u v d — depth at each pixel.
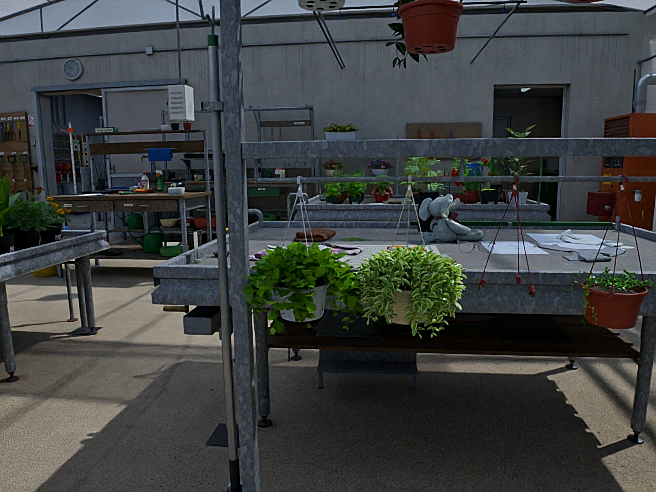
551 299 1.333
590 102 6.198
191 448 1.793
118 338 2.967
